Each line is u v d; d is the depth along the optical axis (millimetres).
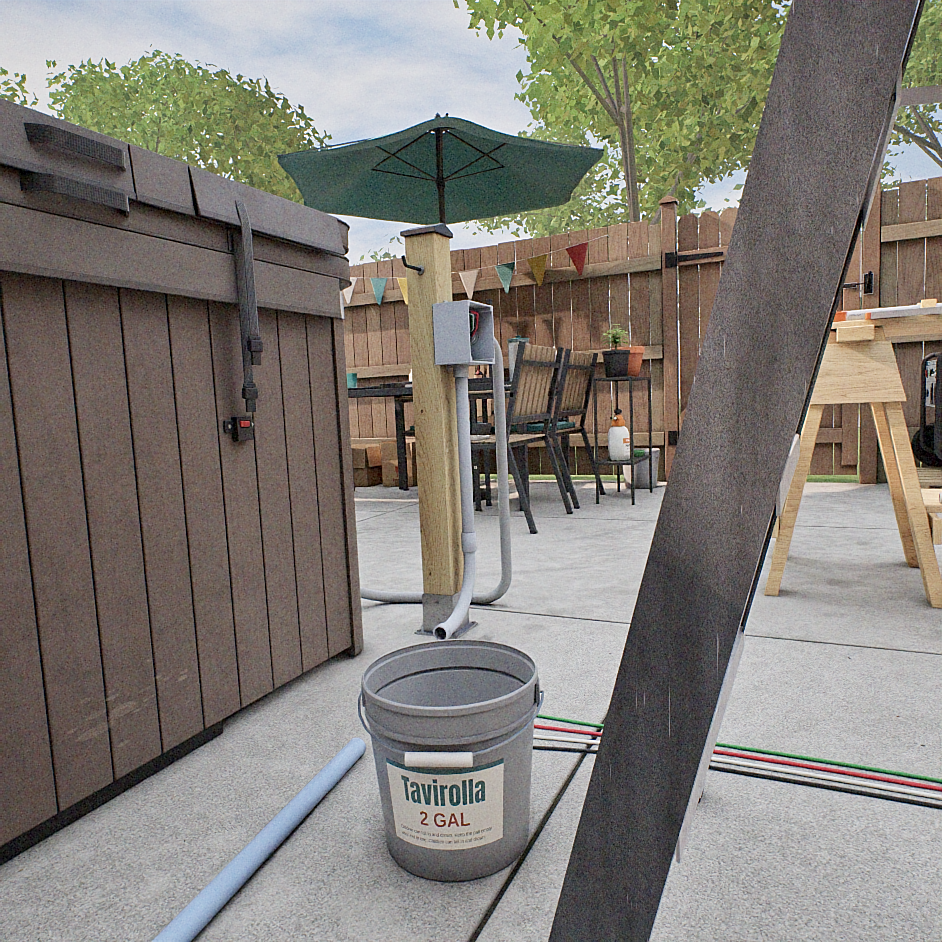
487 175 4646
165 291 1177
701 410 526
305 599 1564
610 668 1601
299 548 1545
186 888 925
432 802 893
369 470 5354
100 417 1109
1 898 922
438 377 1805
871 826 989
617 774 571
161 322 1213
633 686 561
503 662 1078
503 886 908
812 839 967
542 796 1100
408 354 5665
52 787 1041
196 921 831
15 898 920
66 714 1060
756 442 510
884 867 905
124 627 1150
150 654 1195
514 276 5155
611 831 576
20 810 998
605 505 3940
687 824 588
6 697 980
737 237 508
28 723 1008
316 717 1416
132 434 1165
